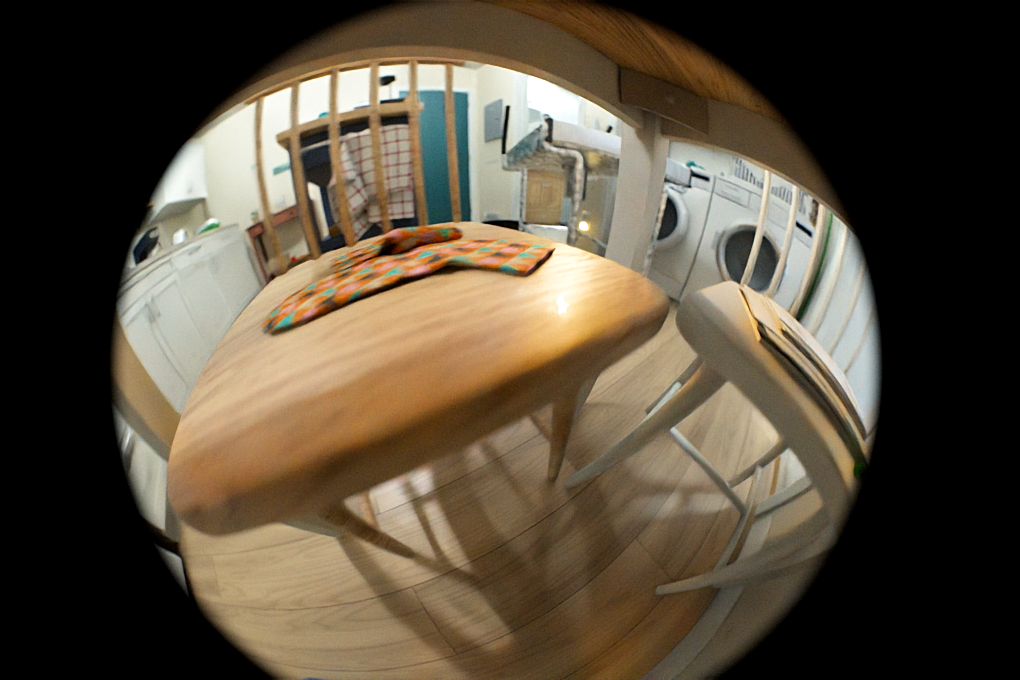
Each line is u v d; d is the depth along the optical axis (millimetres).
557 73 66
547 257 175
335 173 185
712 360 118
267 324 102
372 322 102
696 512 347
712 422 534
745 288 176
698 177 613
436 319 101
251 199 918
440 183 2081
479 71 1026
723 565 136
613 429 554
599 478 458
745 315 135
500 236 236
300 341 93
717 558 233
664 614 181
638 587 254
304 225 204
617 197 224
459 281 134
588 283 136
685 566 255
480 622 237
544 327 97
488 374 76
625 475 456
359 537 184
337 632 153
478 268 151
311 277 176
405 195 610
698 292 155
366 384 72
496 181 2016
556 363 83
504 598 277
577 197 567
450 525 390
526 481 464
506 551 352
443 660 159
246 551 202
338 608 203
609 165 579
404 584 284
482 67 955
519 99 1092
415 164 239
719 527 293
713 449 464
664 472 446
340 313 111
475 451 520
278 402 64
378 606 235
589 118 834
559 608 253
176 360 321
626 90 77
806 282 100
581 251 200
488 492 446
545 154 596
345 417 62
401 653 157
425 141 1612
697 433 514
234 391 65
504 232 256
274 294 159
